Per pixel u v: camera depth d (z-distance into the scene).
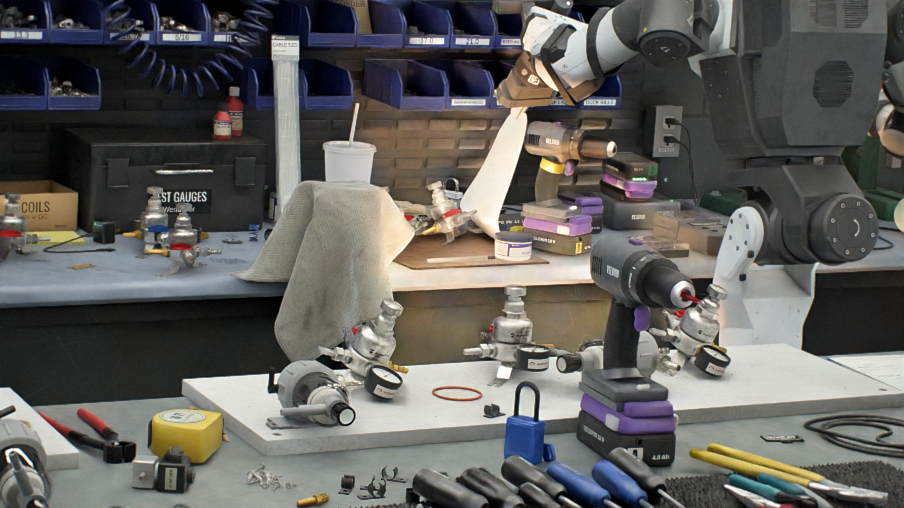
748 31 3.728
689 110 5.065
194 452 2.445
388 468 2.486
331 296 3.891
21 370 3.910
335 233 3.861
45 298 3.765
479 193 4.452
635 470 2.428
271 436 2.514
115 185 4.213
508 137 4.417
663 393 2.568
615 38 3.780
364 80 4.645
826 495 2.474
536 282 4.208
